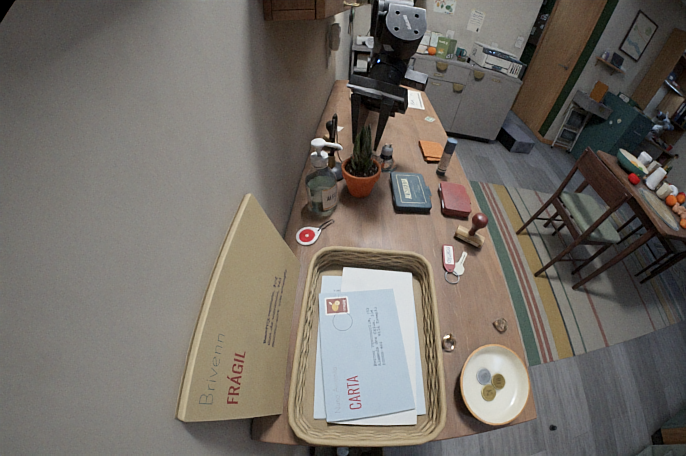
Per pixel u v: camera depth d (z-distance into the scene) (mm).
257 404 205
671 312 1322
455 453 797
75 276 62
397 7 243
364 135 375
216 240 193
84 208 66
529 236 1601
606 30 1417
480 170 2024
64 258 56
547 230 1672
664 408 846
